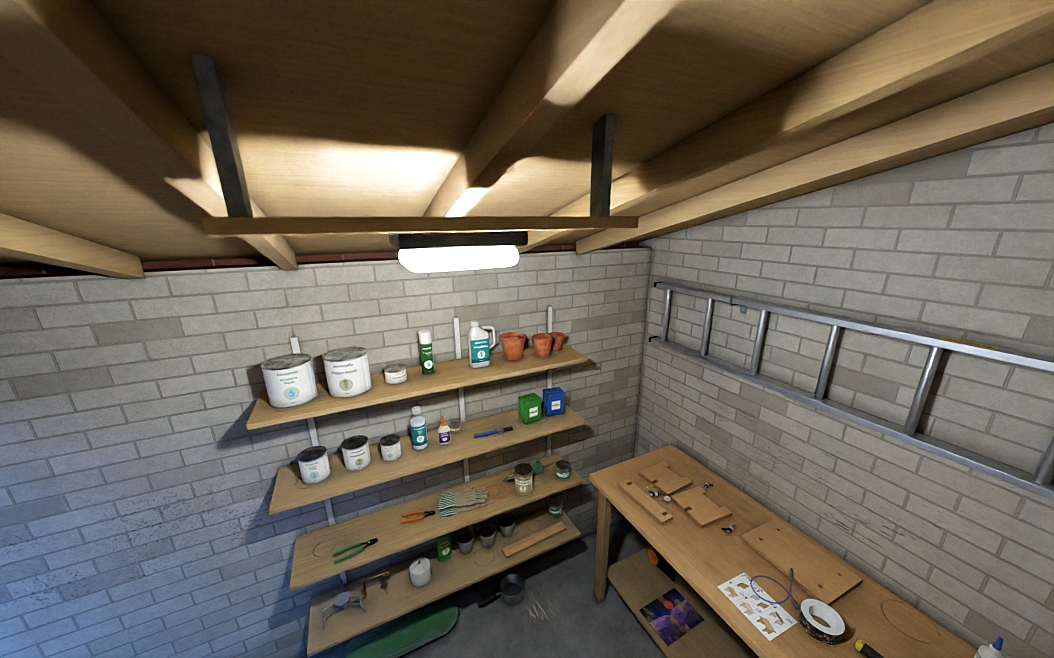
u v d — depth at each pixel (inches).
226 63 16.77
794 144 35.74
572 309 83.58
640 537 105.99
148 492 56.84
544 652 78.01
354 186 33.50
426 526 70.27
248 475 62.51
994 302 42.96
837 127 32.69
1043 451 41.29
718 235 73.19
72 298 47.78
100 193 28.85
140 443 54.83
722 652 71.90
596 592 88.32
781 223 62.46
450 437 72.23
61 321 47.87
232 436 59.95
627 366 96.09
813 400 58.75
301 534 69.18
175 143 18.45
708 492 75.34
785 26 18.61
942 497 49.24
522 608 86.83
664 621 77.31
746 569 58.82
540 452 90.38
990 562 46.12
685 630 75.61
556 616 85.05
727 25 18.06
